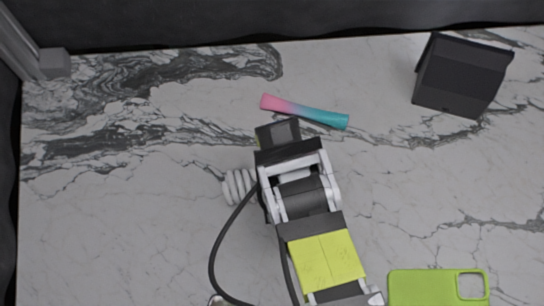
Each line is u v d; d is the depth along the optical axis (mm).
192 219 973
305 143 736
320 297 626
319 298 625
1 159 946
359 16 1008
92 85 1026
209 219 972
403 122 1003
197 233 968
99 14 943
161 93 1021
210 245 963
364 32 1793
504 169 983
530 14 1015
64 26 966
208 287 949
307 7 953
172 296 947
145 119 1011
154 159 996
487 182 978
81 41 1017
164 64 1032
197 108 1014
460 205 971
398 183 980
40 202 983
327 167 701
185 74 1028
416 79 1014
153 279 953
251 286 948
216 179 987
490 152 989
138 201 981
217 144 1000
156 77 1027
